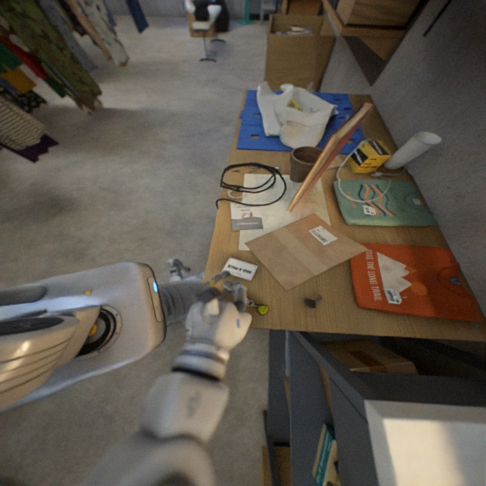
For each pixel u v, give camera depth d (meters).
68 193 1.385
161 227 1.247
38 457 0.711
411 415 0.162
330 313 0.321
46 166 1.529
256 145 0.549
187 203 1.355
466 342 0.350
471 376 0.337
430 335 0.306
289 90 0.588
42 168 1.516
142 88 2.251
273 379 0.746
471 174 0.368
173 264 0.872
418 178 0.486
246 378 0.844
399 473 0.141
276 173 0.497
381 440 0.155
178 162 1.581
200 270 1.099
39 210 1.302
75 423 0.760
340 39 1.101
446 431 0.153
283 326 0.309
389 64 0.643
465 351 0.342
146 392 0.813
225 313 0.168
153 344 0.285
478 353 0.331
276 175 0.492
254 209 0.427
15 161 1.554
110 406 0.788
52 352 0.188
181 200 1.369
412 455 0.146
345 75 0.986
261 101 0.630
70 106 2.012
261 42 3.171
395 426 0.154
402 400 0.206
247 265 0.347
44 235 1.201
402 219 0.400
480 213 0.347
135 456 0.080
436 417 0.161
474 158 0.365
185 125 1.865
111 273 0.324
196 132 1.807
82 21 1.631
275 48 1.201
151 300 0.327
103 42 1.815
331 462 0.357
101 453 0.719
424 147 0.417
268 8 3.481
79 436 0.741
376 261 0.352
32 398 0.243
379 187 0.449
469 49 0.393
